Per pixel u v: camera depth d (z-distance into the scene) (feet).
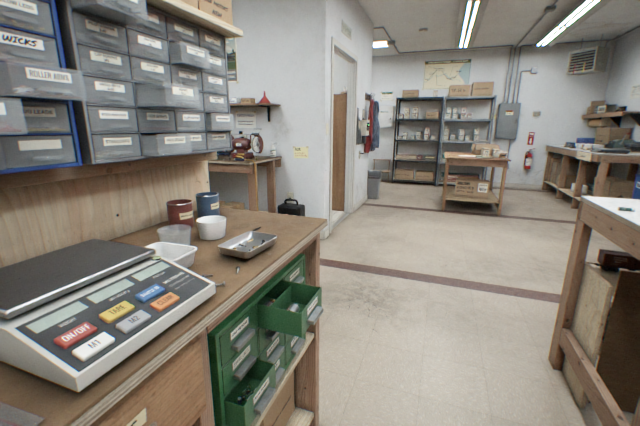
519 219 14.684
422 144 23.929
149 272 1.897
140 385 1.499
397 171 23.628
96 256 1.922
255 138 10.382
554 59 20.163
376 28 16.780
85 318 1.484
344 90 14.906
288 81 11.059
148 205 3.368
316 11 10.234
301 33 10.548
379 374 5.425
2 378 1.353
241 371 2.458
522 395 5.021
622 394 4.515
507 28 16.841
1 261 2.258
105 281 1.749
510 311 7.317
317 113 10.958
